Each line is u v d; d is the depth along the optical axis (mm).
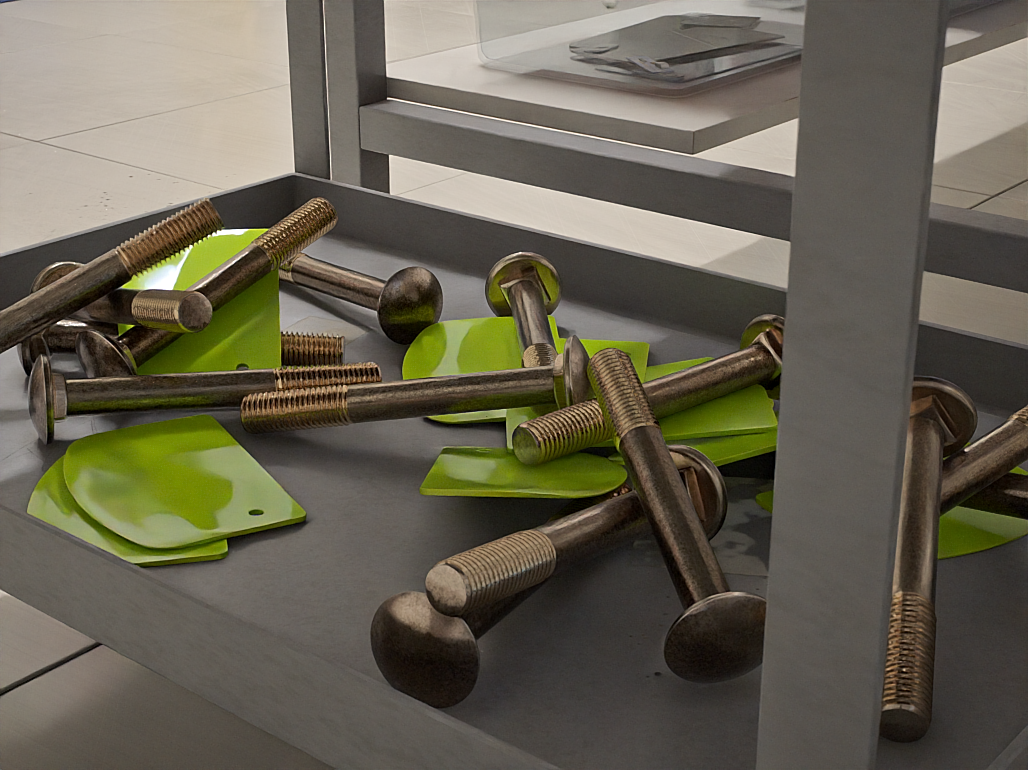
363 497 698
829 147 339
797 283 354
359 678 503
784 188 918
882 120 329
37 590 612
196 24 2470
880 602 364
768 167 1692
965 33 1267
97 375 778
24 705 784
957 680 566
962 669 572
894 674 532
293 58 1022
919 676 533
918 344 795
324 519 680
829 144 339
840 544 367
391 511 686
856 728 379
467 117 1079
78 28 2447
